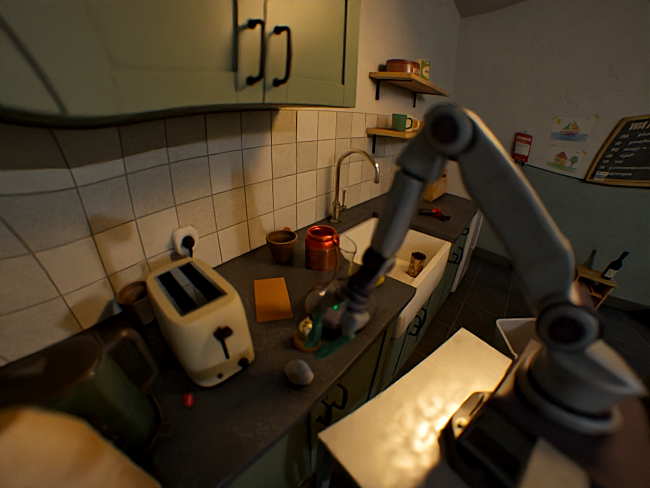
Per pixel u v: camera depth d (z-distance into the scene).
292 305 0.788
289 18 0.462
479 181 0.295
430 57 1.787
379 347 0.944
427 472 0.397
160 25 0.306
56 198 0.477
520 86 2.016
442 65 2.032
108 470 0.234
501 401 0.318
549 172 2.144
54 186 0.468
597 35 1.672
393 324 0.952
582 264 2.189
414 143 0.333
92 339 0.338
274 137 0.960
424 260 1.304
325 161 1.239
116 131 0.532
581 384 0.257
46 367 0.285
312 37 0.531
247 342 0.555
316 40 0.544
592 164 1.874
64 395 0.267
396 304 0.806
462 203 1.779
